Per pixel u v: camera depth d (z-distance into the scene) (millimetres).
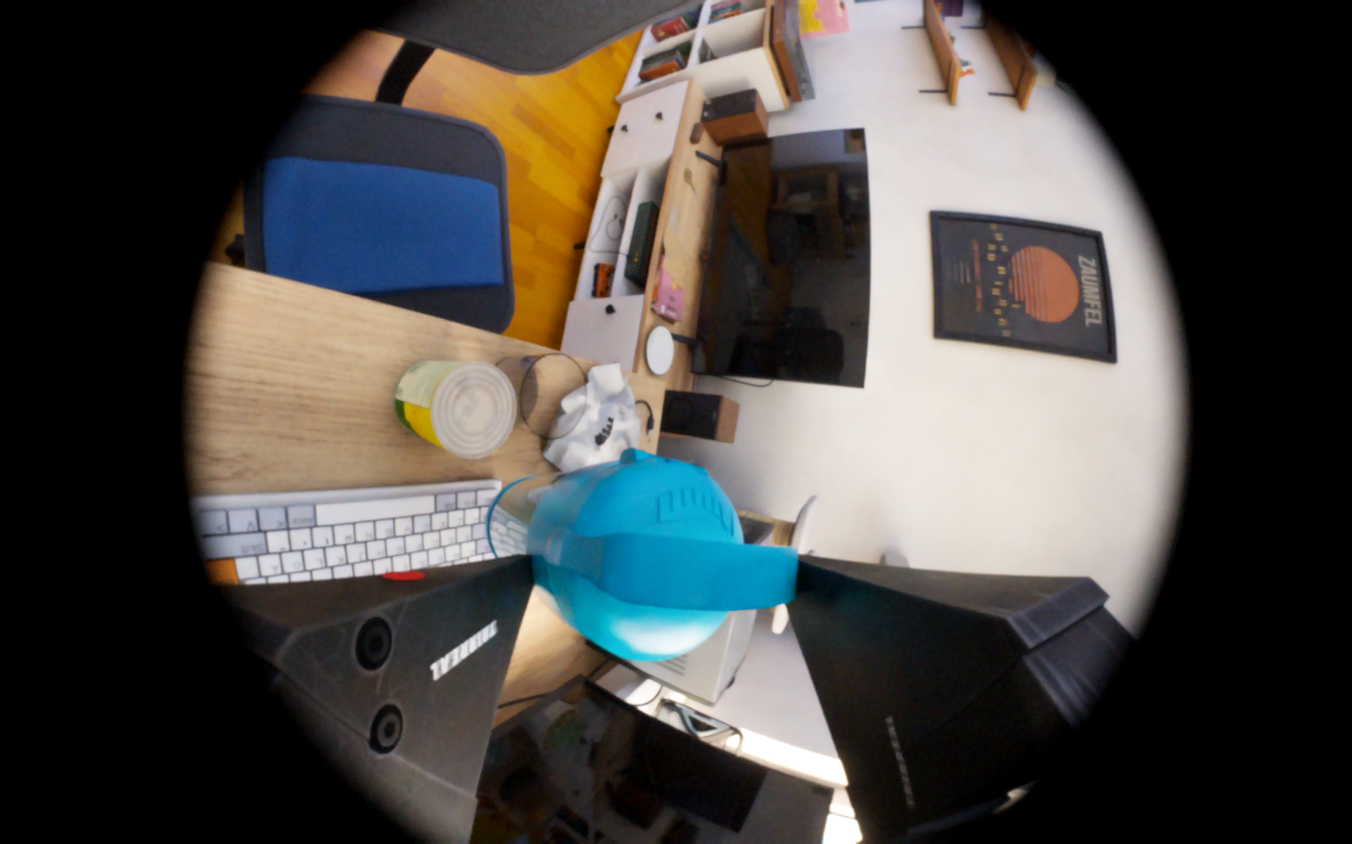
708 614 96
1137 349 614
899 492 1015
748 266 1086
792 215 1022
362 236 347
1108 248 653
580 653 525
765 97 1182
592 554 74
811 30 1071
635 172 1145
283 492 167
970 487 905
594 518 89
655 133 1068
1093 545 665
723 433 1037
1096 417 699
